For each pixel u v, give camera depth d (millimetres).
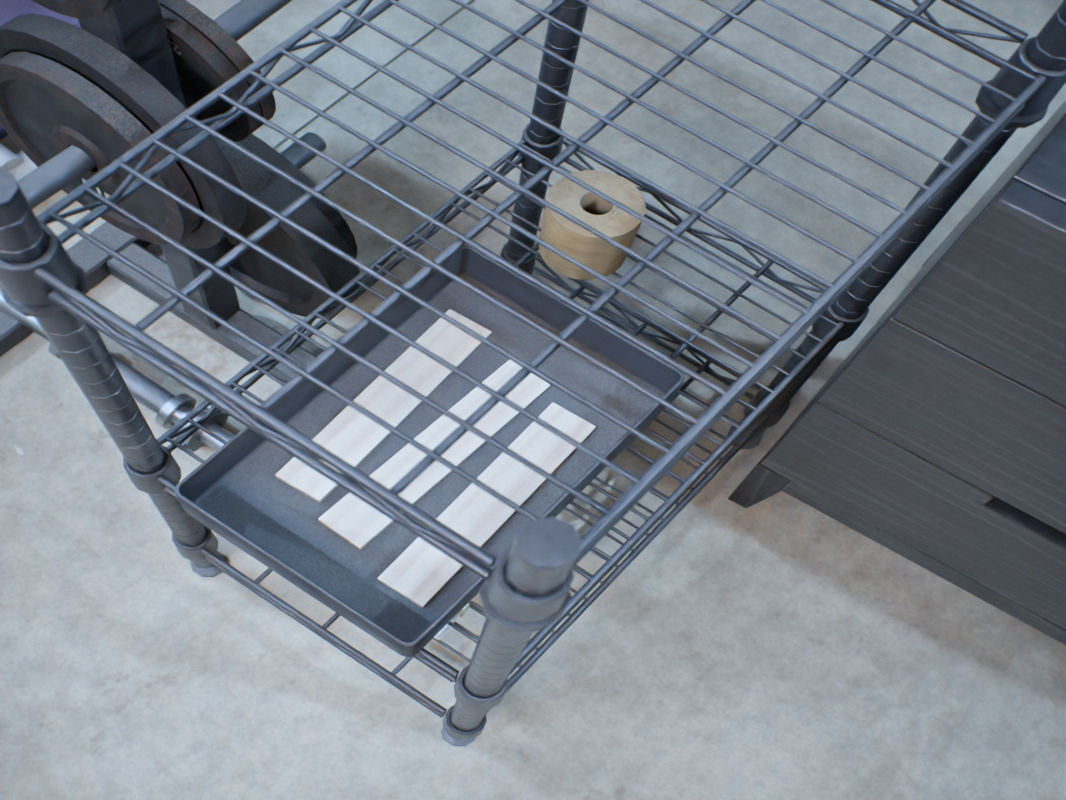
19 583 1246
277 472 952
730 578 1309
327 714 1216
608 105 1556
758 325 640
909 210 678
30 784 1167
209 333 1359
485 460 970
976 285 826
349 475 589
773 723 1248
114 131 898
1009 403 920
